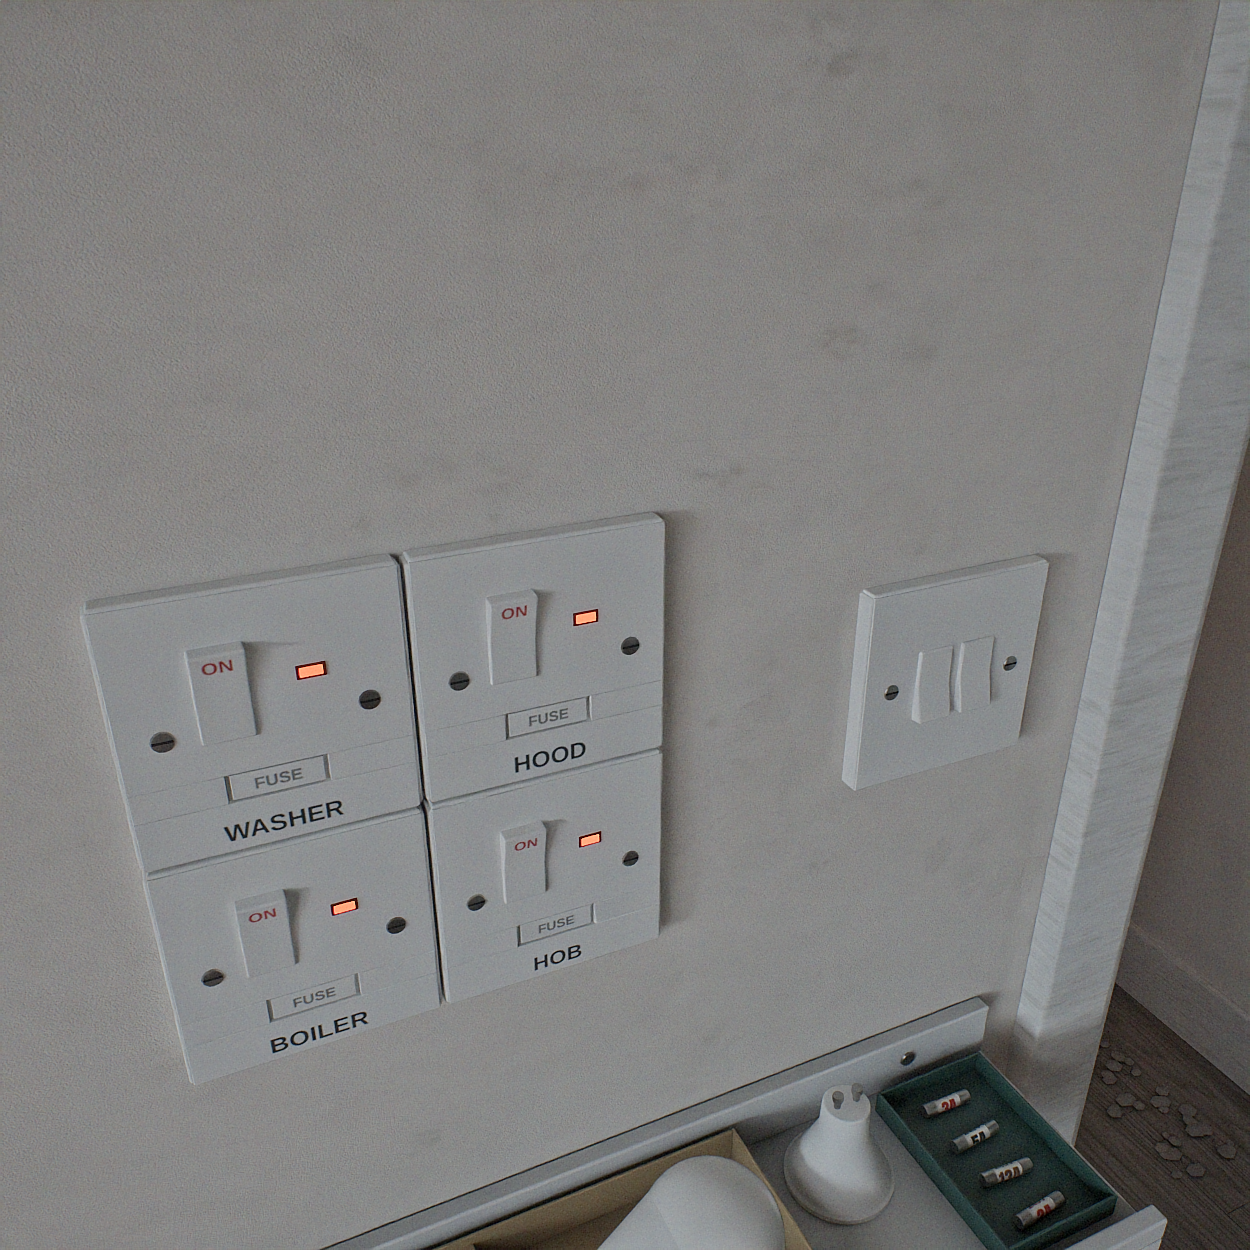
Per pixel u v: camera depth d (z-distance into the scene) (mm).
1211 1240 1521
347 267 301
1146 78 387
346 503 327
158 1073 378
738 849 453
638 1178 487
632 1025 468
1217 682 1676
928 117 357
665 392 357
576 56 304
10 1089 357
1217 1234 1529
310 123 284
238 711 327
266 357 302
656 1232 426
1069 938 553
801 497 396
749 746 433
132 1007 364
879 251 369
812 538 405
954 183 371
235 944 360
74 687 315
